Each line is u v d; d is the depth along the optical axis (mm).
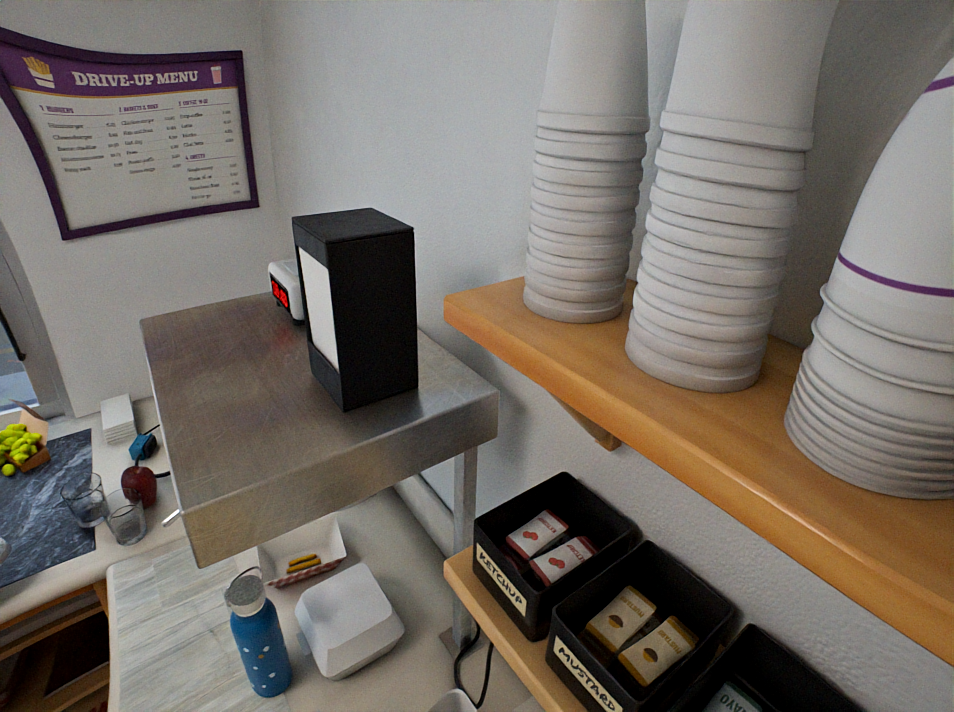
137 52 1182
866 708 400
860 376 232
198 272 1472
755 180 264
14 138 1119
